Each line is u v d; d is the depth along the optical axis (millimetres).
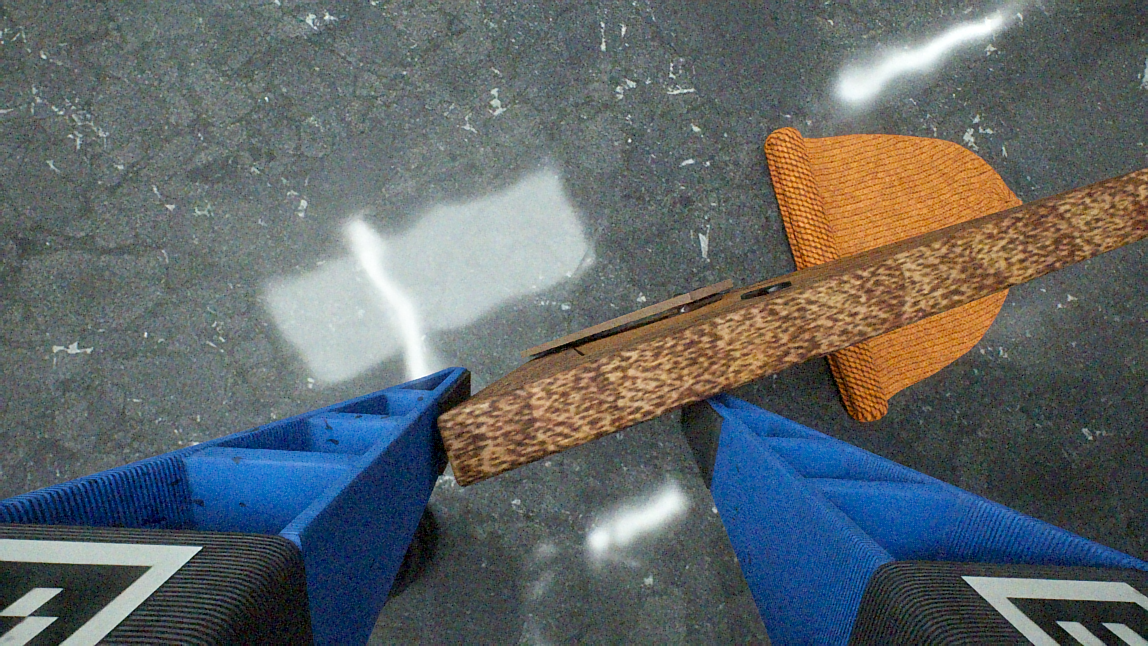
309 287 287
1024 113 328
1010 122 327
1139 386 318
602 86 310
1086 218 86
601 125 308
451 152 300
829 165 309
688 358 79
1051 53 334
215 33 296
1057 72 333
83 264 280
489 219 298
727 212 308
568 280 298
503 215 299
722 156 311
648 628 284
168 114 290
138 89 290
